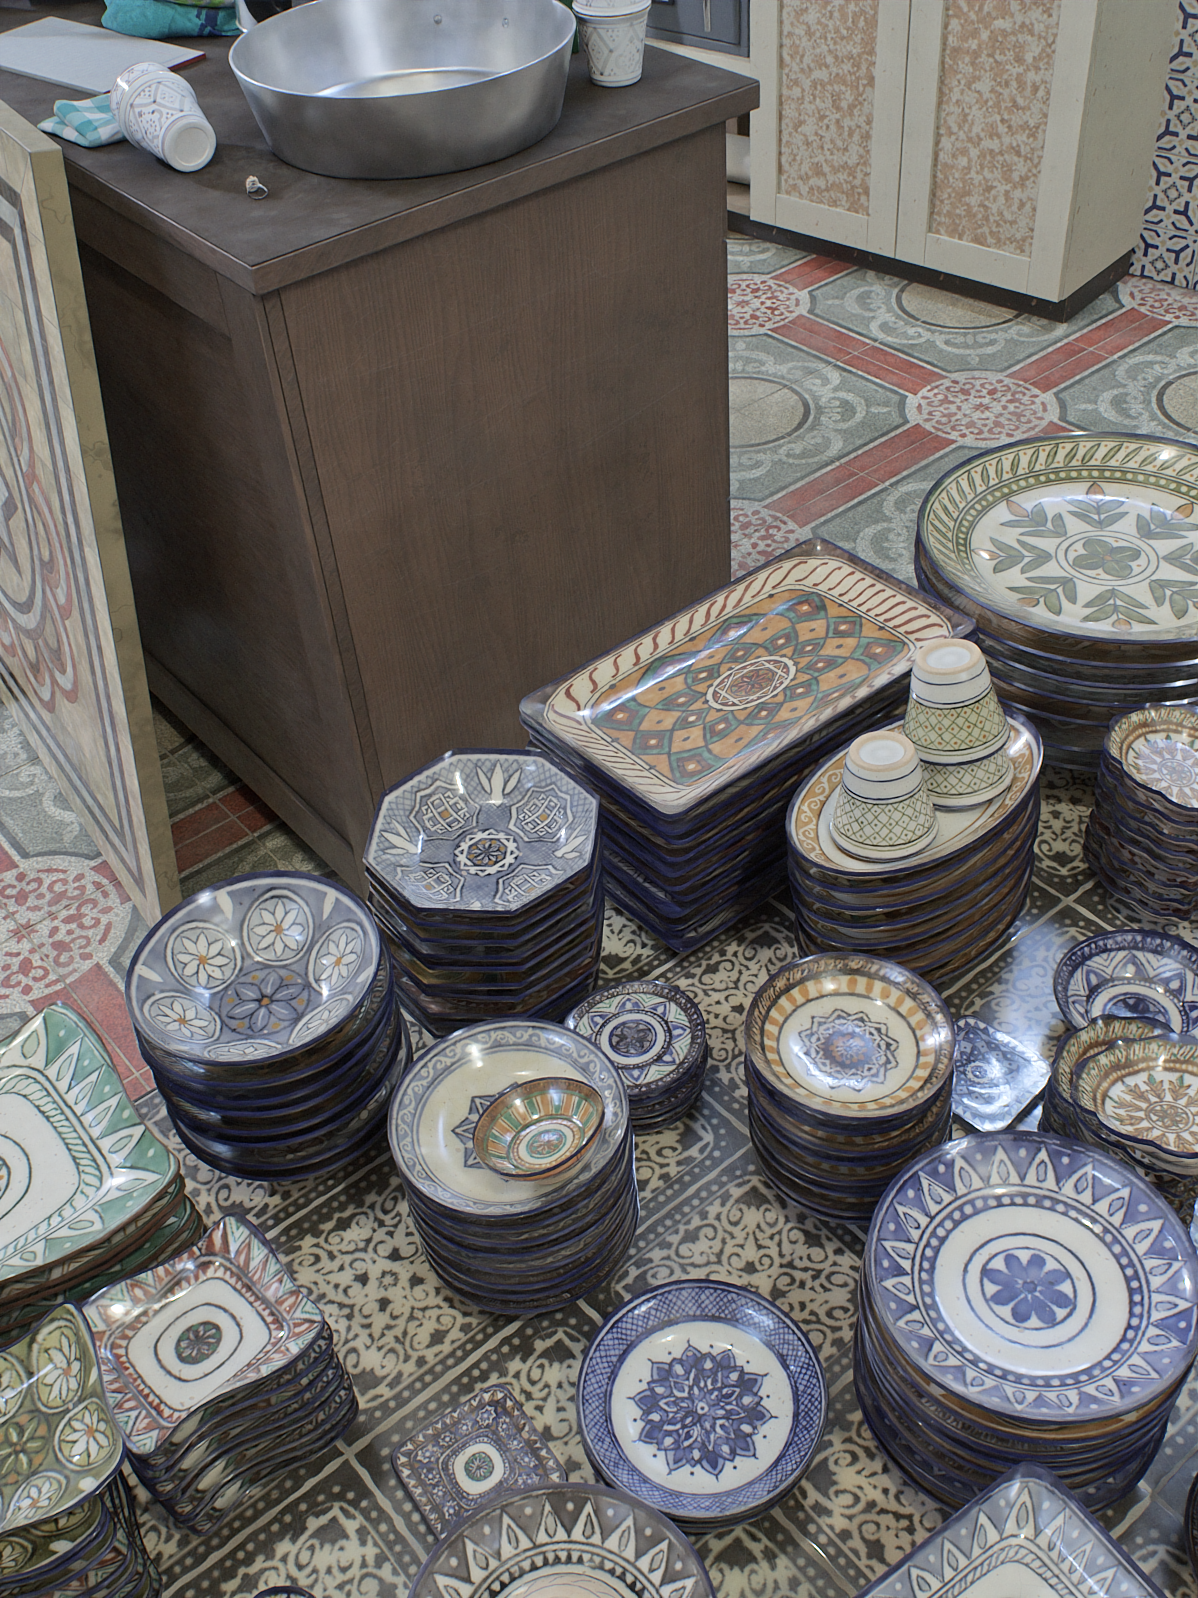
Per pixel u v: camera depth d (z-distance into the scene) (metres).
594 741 1.082
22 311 1.628
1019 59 2.968
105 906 2.195
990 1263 0.800
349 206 1.522
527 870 1.011
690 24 3.444
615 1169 0.858
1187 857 1.050
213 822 2.309
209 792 2.360
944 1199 0.823
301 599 1.741
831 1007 0.935
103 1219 0.839
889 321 3.329
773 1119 0.893
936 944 1.024
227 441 1.720
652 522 1.971
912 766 0.975
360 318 1.554
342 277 1.518
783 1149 0.921
